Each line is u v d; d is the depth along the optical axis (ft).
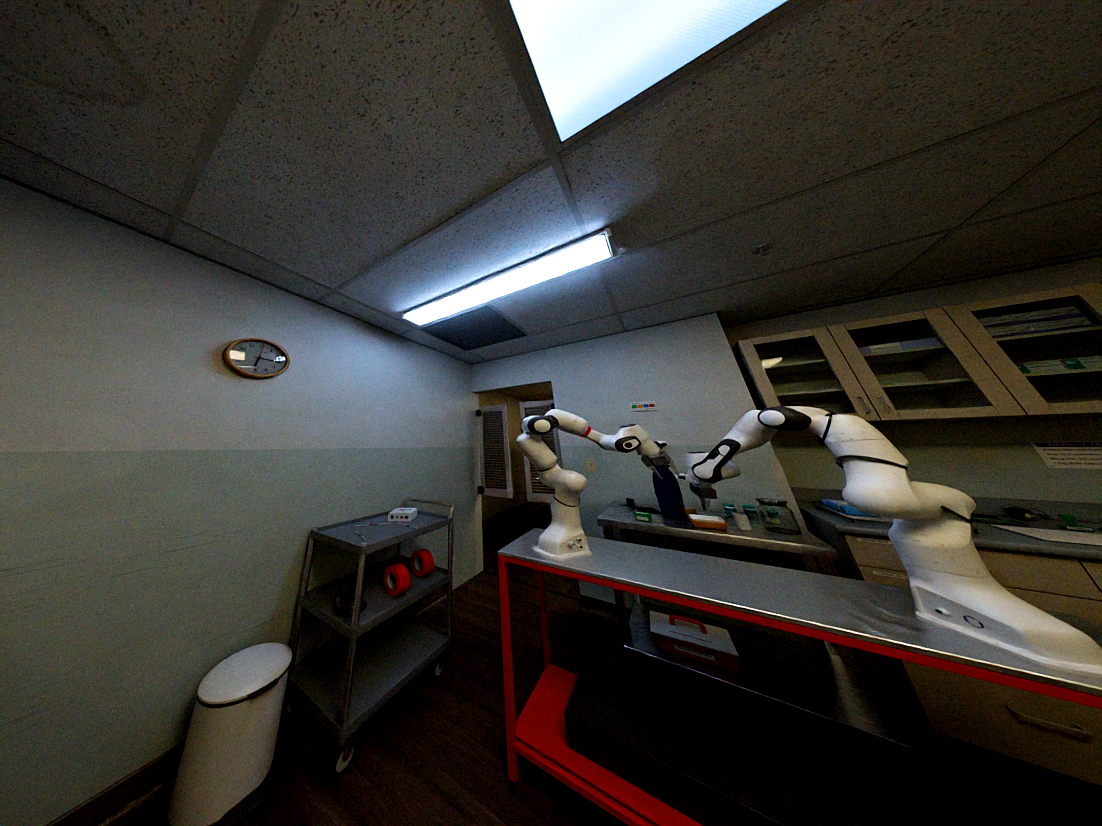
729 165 2.744
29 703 2.317
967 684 2.868
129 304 3.306
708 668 3.467
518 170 2.776
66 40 1.868
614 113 2.297
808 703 2.989
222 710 2.631
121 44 1.889
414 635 4.301
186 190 2.948
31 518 2.510
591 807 2.528
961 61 2.009
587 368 7.010
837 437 2.560
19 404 2.591
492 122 2.362
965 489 4.191
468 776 2.773
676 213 3.308
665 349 6.130
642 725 2.646
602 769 2.505
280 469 4.165
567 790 2.654
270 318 4.545
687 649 3.645
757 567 2.911
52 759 2.340
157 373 3.361
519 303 5.366
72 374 2.867
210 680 2.832
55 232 2.989
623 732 2.583
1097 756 2.463
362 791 2.660
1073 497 3.733
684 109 2.283
